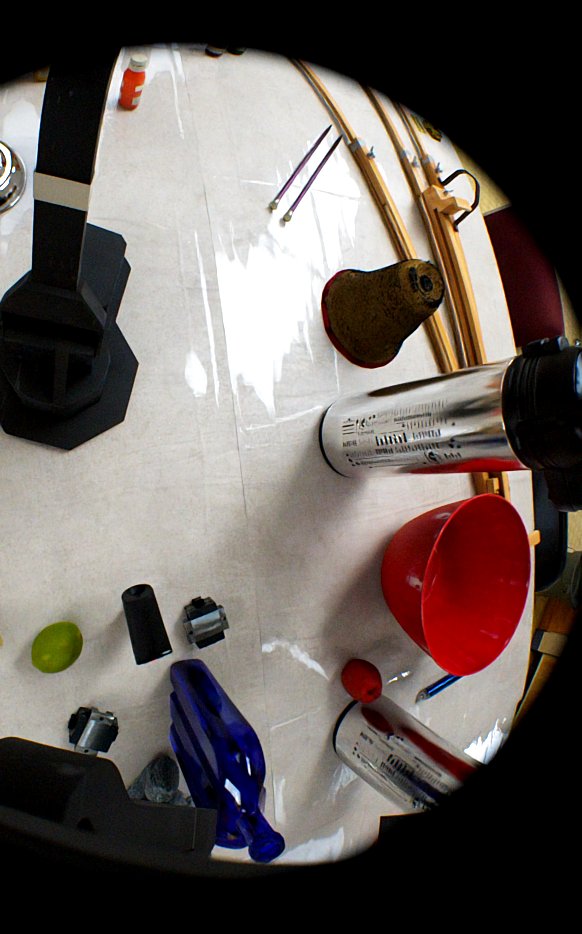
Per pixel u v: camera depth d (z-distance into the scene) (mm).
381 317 548
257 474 573
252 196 585
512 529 560
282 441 587
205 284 557
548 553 799
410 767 454
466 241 738
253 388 575
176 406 540
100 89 198
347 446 541
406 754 474
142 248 532
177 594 534
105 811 51
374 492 635
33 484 484
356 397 551
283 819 576
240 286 574
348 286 588
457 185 747
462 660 533
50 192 251
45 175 239
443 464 416
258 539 571
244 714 559
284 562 583
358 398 543
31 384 409
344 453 552
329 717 603
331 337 613
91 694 497
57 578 490
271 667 572
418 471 464
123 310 522
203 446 551
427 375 680
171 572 533
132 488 520
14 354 392
